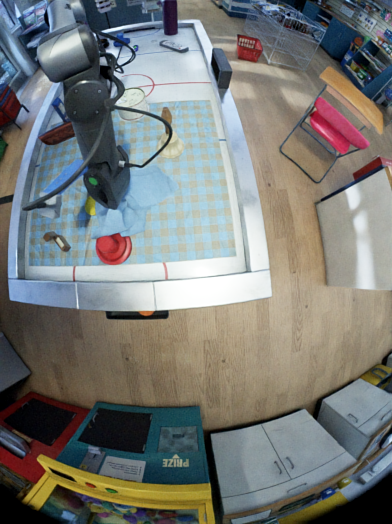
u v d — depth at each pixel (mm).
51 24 113
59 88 577
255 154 1378
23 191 462
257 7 1271
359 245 853
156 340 1103
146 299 407
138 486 219
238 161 477
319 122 978
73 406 913
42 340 1062
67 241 465
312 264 1206
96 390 995
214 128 538
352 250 916
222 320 1134
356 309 1120
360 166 1403
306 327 1110
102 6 1161
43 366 1009
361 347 1035
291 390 994
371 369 941
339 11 1159
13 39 967
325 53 1977
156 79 593
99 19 1514
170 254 461
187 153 518
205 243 467
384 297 1125
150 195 484
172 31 661
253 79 1591
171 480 309
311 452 394
